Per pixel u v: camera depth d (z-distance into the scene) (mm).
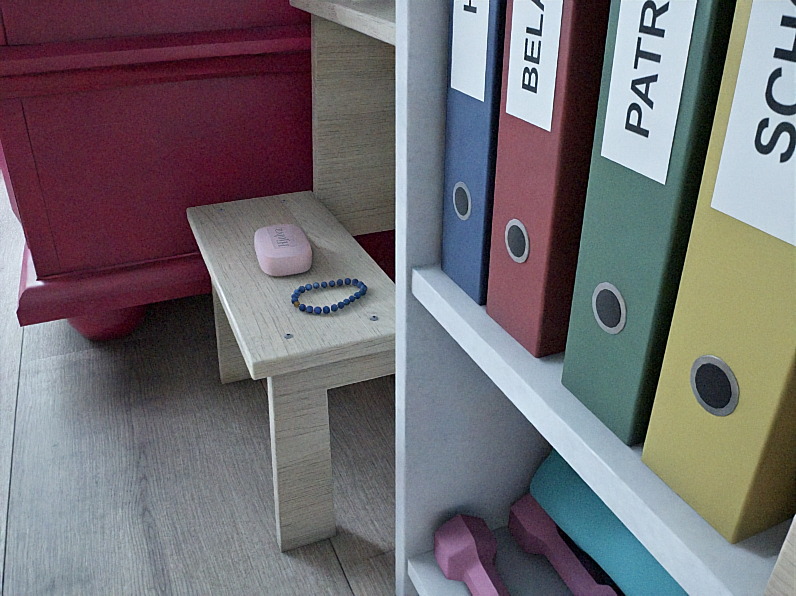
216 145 971
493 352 396
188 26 888
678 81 252
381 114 891
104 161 922
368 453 856
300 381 633
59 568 698
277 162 1017
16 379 986
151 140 934
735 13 223
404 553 625
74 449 858
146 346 1064
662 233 276
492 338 407
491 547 592
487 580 564
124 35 864
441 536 601
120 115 905
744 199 235
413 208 468
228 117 960
